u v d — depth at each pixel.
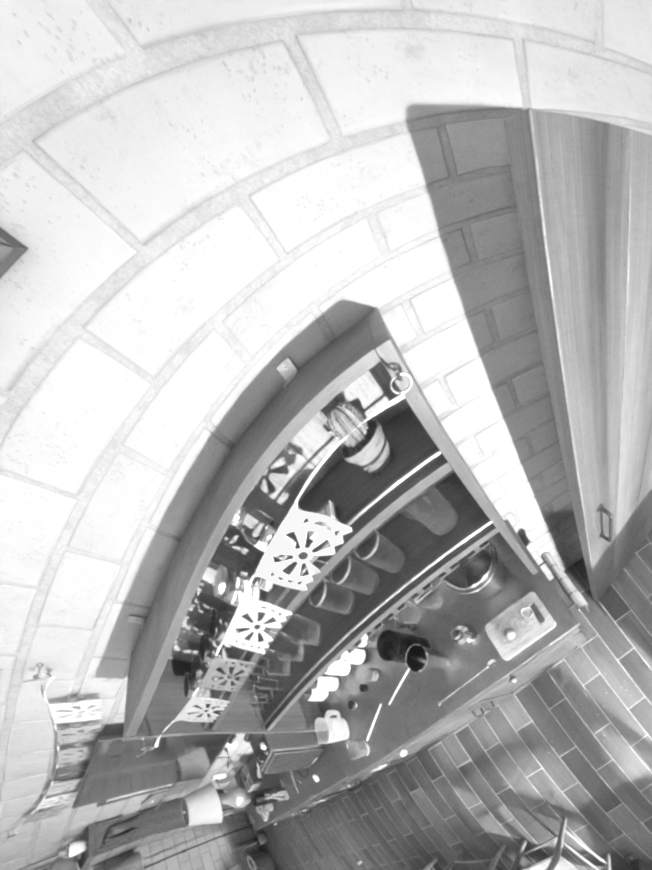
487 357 0.551
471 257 0.322
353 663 0.882
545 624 0.979
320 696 0.828
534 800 1.534
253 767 0.669
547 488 1.147
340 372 0.212
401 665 0.946
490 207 0.232
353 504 0.430
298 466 0.391
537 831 1.454
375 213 0.126
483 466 0.833
